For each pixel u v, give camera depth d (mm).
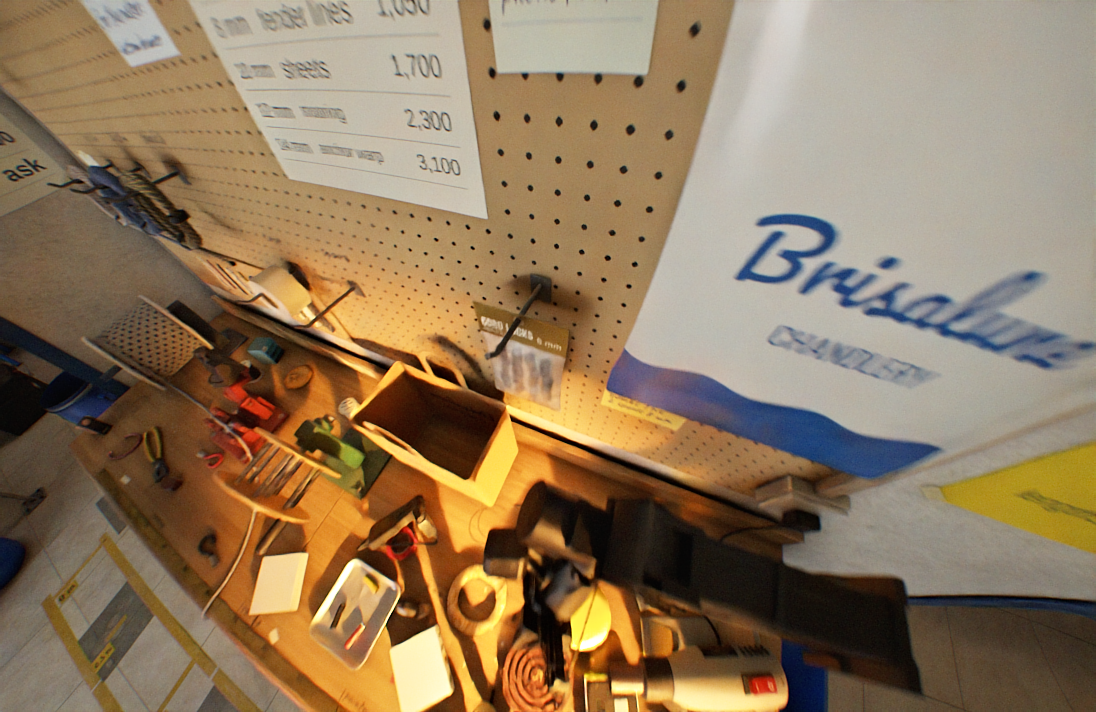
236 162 367
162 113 345
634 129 182
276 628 531
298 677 485
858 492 403
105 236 758
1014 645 981
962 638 1021
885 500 391
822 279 144
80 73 342
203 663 1065
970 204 96
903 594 216
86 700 955
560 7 149
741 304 175
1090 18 60
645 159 193
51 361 709
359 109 243
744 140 121
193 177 442
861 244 125
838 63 90
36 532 1329
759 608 211
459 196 275
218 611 540
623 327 321
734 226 146
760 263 153
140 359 718
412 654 494
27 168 580
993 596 471
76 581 1206
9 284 605
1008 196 89
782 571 224
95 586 1201
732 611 211
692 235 162
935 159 94
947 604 561
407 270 402
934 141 91
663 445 490
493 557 288
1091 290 93
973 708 890
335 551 616
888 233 117
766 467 416
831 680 1005
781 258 146
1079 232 85
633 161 197
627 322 313
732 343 200
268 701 1009
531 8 153
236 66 250
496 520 651
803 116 105
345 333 692
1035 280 100
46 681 982
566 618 295
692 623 527
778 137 114
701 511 628
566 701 462
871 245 123
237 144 338
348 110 248
